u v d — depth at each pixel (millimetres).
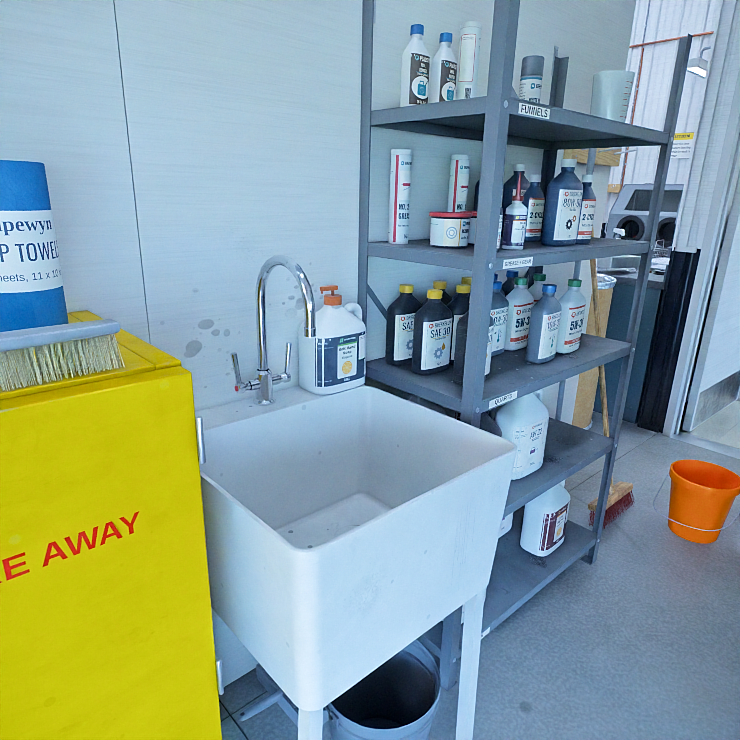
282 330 1374
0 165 783
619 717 1496
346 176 1389
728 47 2722
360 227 1451
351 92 1336
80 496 675
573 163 1457
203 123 1115
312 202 1339
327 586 824
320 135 1308
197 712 891
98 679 755
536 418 1655
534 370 1551
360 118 1373
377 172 1454
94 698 758
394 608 975
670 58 5598
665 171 1677
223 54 1108
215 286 1222
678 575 2069
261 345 1270
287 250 1325
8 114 899
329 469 1426
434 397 1377
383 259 1547
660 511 2490
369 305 1555
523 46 1724
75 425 650
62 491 659
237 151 1178
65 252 1005
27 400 623
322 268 1410
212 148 1140
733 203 2935
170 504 762
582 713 1505
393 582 946
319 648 861
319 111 1290
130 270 1090
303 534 1337
